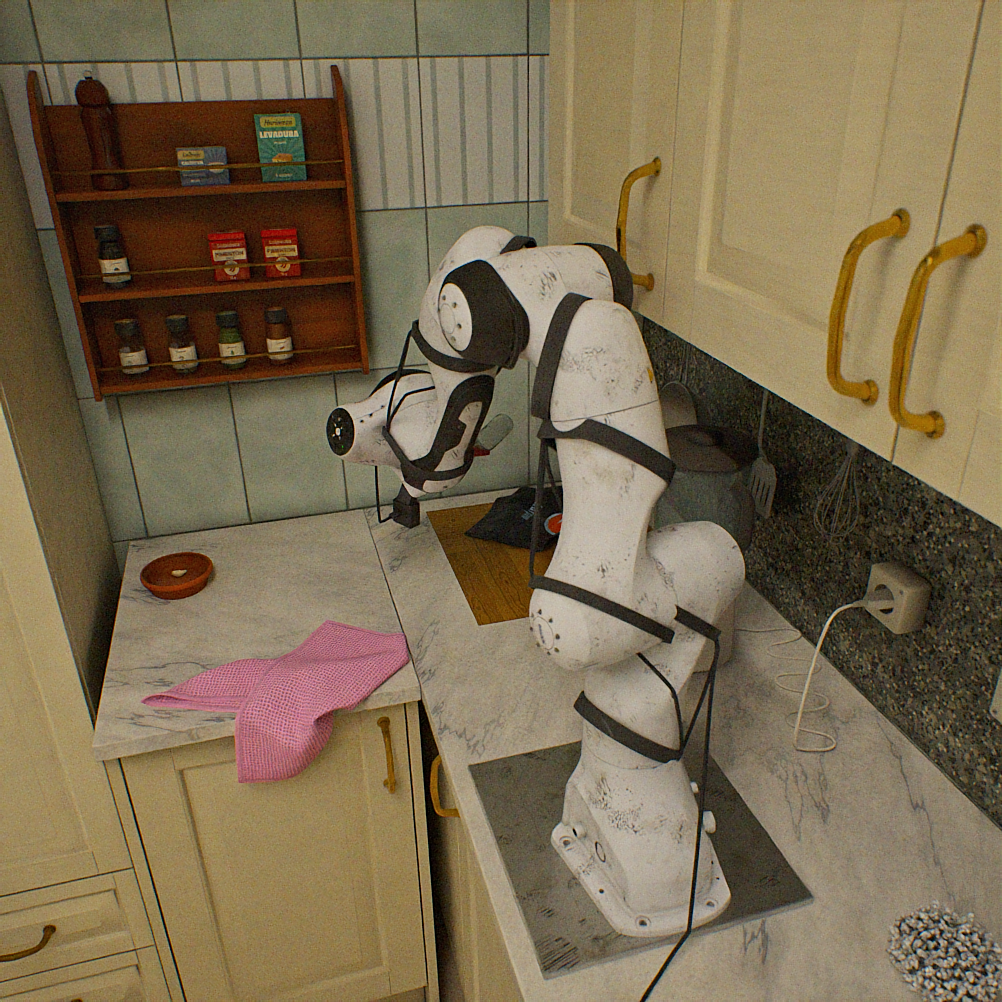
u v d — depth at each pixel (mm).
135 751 1258
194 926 1483
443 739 1236
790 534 1442
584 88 1165
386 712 1400
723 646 1343
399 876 1564
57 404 1461
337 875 1524
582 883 999
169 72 1447
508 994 1219
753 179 815
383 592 1581
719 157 878
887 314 665
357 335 1670
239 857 1447
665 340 1787
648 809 967
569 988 902
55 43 1388
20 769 1400
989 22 542
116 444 1681
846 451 1272
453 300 881
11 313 1262
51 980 1602
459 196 1658
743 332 866
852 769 1172
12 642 1311
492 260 897
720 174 878
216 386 1687
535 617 869
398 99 1558
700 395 1675
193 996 1552
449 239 1687
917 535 1152
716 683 1337
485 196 1671
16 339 1269
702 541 920
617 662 968
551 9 1236
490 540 1744
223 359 1589
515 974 920
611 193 1128
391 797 1480
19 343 1282
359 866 1534
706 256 929
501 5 1539
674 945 944
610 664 971
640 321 1871
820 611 1390
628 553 851
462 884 1501
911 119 615
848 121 680
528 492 1870
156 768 1327
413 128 1585
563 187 1287
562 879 1008
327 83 1517
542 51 1589
